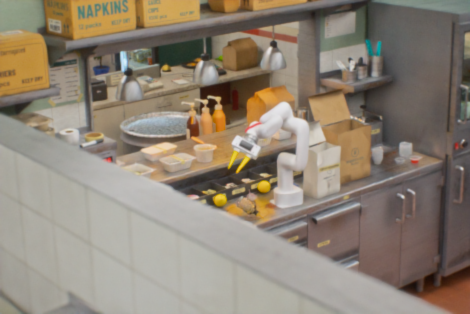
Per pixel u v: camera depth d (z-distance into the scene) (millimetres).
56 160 1886
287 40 7584
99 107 6762
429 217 5569
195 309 1533
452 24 5289
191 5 4590
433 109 5532
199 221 1555
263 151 5283
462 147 5539
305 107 5636
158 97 7092
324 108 5239
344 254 5130
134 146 6344
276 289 1343
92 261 1796
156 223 1572
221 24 4725
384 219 5290
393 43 5669
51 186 1869
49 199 1890
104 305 1796
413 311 1234
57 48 4345
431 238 5633
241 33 8038
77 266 1853
